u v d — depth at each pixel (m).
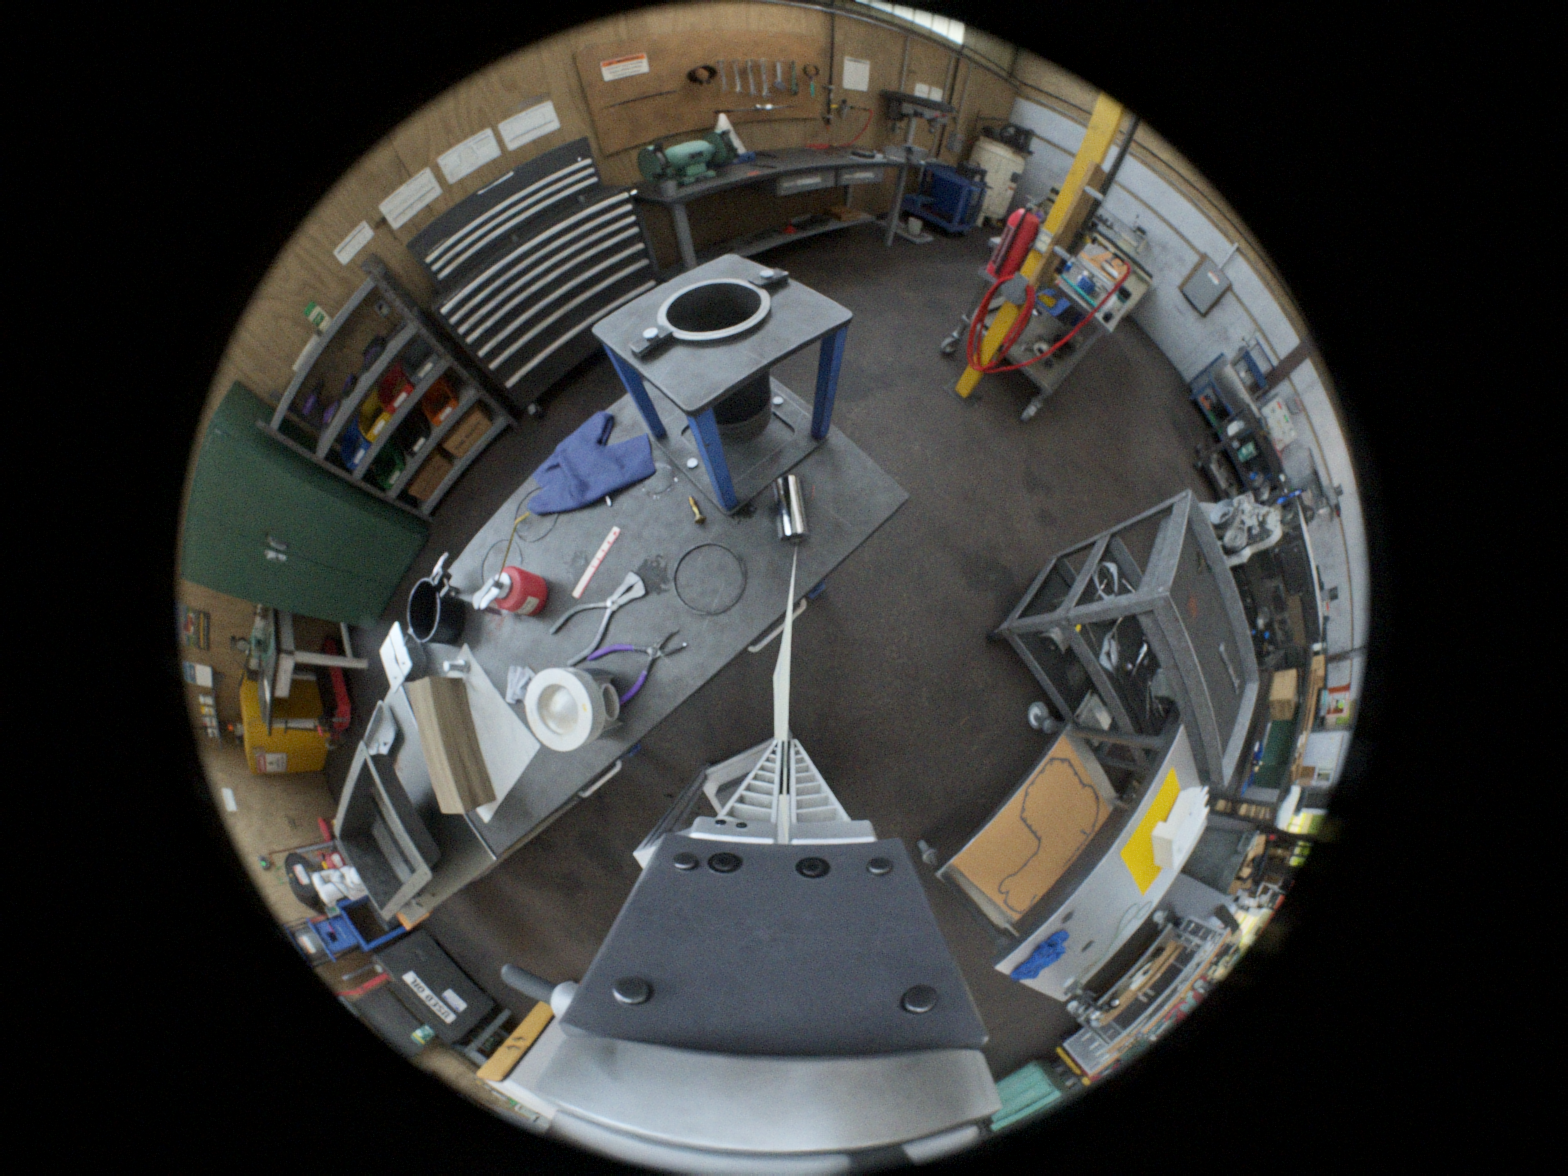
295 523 0.602
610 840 1.277
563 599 0.613
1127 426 1.663
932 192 1.928
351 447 0.913
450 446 1.437
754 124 0.895
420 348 0.968
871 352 1.732
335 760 1.265
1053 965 0.378
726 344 0.359
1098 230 1.337
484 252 0.724
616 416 0.689
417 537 1.483
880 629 1.441
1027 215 0.568
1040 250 0.646
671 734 1.377
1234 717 0.447
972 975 1.008
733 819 0.101
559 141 0.500
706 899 0.056
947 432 1.619
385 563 1.344
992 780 1.291
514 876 1.206
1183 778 0.466
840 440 0.661
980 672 1.391
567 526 0.642
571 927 1.149
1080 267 0.918
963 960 1.052
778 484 0.590
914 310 1.823
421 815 0.562
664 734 1.378
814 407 0.574
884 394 1.667
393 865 0.494
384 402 0.897
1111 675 0.903
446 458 1.505
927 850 1.113
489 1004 0.741
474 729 0.558
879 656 1.420
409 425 1.236
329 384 0.584
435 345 0.906
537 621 0.606
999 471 1.574
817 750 1.354
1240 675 0.474
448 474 1.544
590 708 0.450
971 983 0.988
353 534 1.024
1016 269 0.830
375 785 0.468
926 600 1.459
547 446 1.667
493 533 0.647
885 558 1.498
